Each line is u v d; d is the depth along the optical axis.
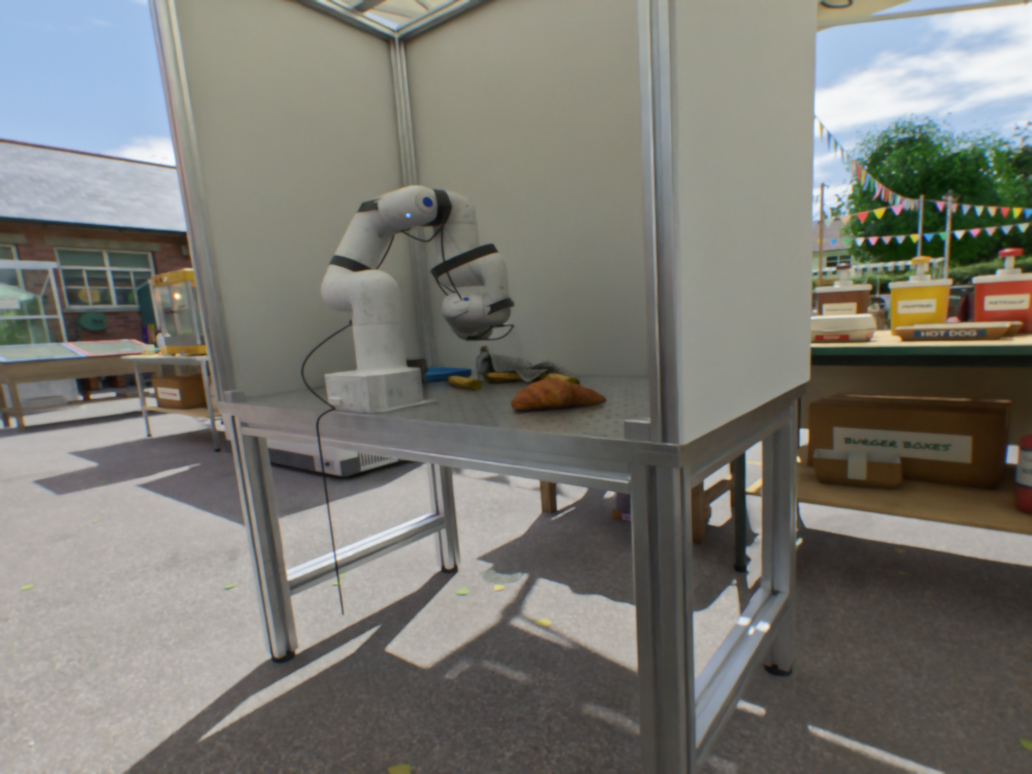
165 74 1.051
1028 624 1.260
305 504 2.382
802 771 0.891
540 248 1.333
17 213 7.710
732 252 0.667
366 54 1.405
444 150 1.448
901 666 1.136
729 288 0.666
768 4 0.726
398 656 1.254
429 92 1.442
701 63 0.564
